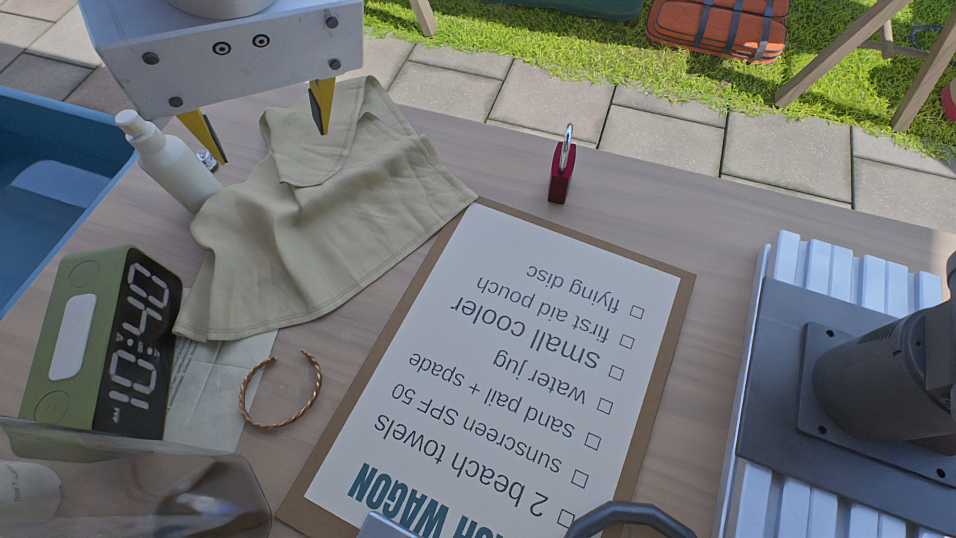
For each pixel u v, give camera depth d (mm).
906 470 288
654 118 1620
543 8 1923
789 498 290
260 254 432
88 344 314
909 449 290
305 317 400
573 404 356
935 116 1581
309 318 399
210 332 377
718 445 343
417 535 312
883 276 357
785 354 326
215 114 520
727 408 355
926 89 1392
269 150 480
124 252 349
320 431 358
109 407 309
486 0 1917
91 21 185
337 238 437
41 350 314
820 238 419
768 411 309
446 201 450
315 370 380
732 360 372
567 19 1860
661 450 343
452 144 486
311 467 343
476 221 436
